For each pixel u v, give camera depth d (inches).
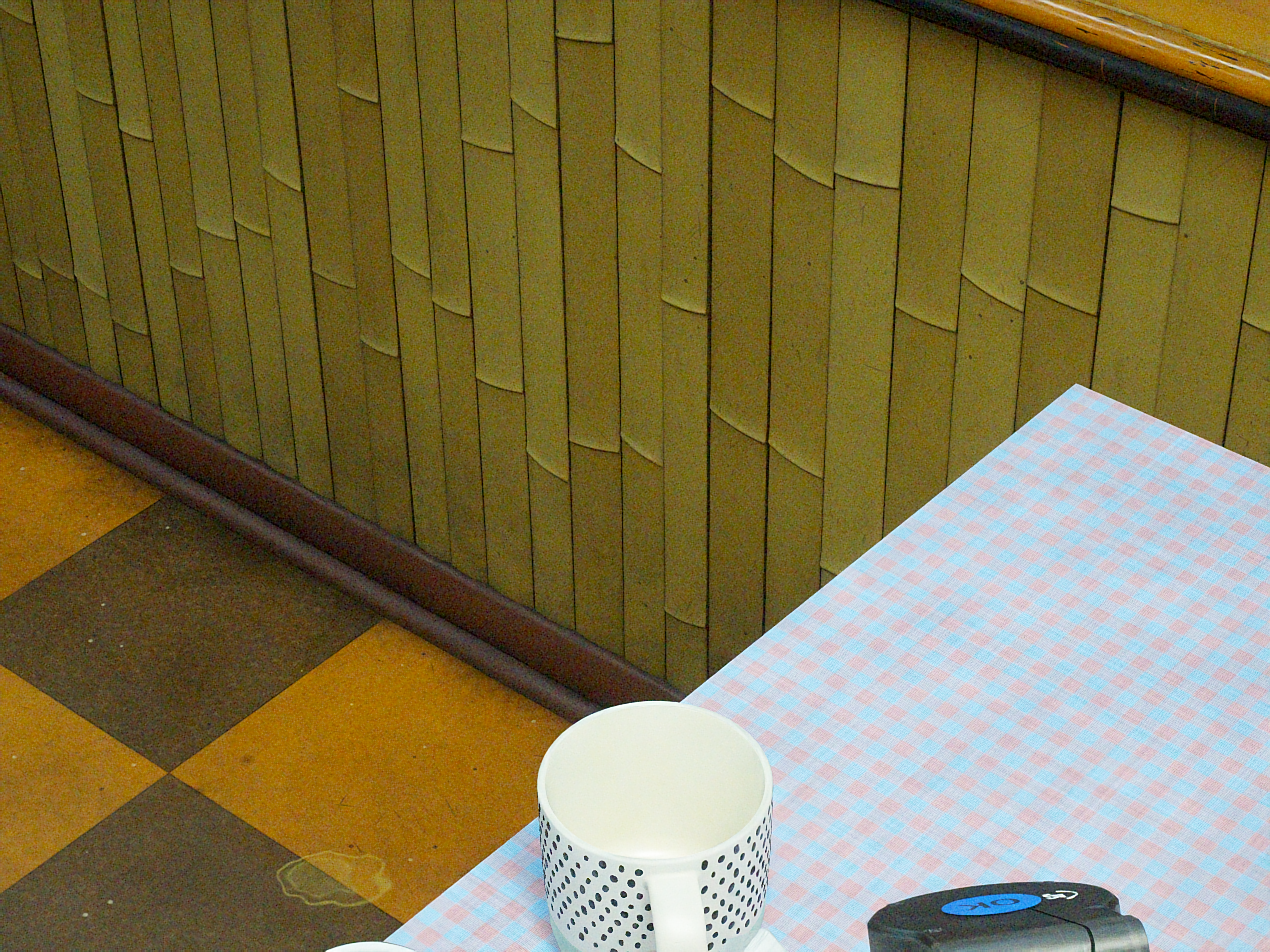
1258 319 69.02
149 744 96.13
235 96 93.50
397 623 101.15
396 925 88.99
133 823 92.96
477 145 85.98
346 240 93.34
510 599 97.06
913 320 77.20
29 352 110.83
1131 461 55.13
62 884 90.69
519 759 95.26
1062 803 47.24
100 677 99.04
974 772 47.90
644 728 44.54
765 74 76.40
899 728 48.84
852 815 47.08
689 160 80.01
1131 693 49.50
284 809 93.41
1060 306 73.19
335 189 92.29
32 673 99.26
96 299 105.98
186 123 96.37
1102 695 49.47
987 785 47.63
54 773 95.00
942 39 71.49
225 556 104.59
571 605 94.98
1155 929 44.84
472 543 97.00
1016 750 48.33
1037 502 54.08
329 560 103.04
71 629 101.23
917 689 49.67
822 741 48.59
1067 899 24.84
